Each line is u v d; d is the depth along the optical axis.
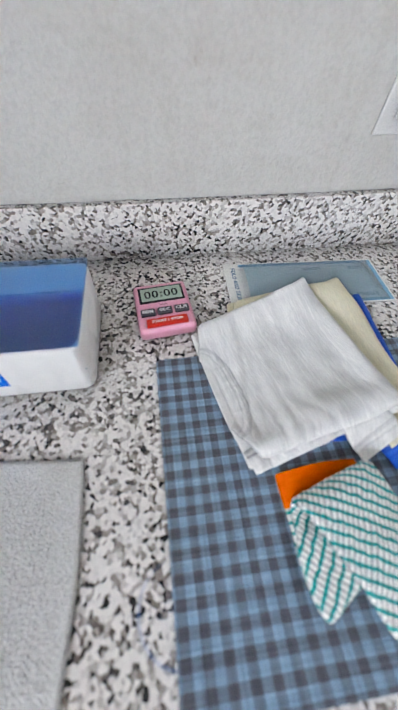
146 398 0.316
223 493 0.263
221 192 0.403
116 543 0.241
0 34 0.268
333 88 0.330
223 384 0.322
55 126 0.323
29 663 0.200
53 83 0.297
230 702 0.193
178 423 0.299
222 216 0.413
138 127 0.333
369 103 0.346
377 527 0.235
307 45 0.300
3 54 0.278
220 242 0.446
